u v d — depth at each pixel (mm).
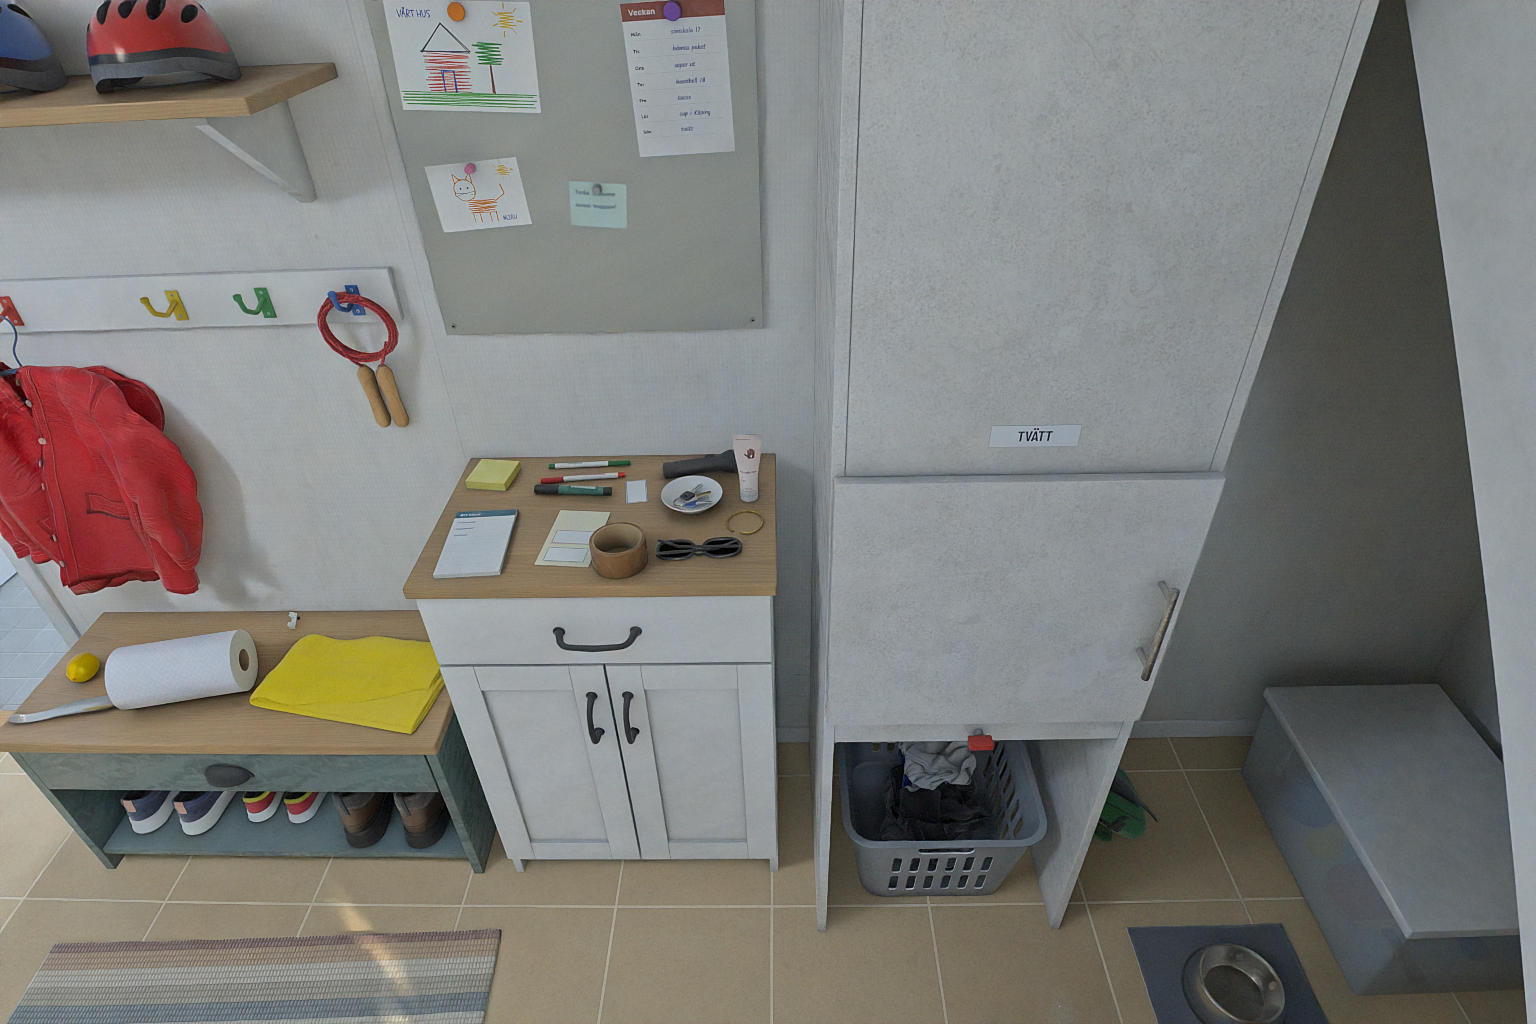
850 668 1264
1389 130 1296
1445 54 756
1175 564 1143
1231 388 1009
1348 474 1673
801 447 1647
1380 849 1565
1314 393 1568
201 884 1861
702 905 1808
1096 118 834
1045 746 1773
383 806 1886
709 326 1486
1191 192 875
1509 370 698
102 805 1858
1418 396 1569
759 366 1546
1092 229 899
